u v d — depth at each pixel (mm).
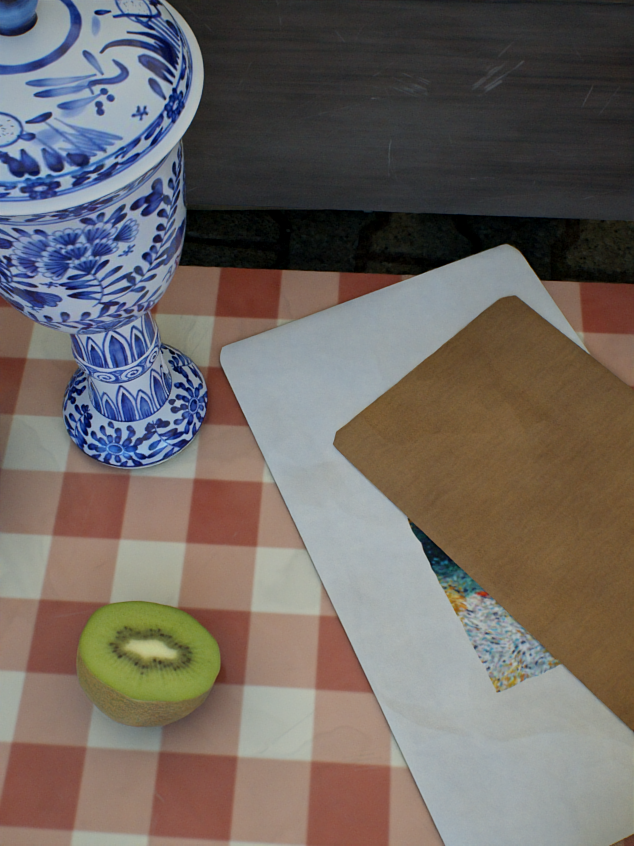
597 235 1499
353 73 467
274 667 453
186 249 1499
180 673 418
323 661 454
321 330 536
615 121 482
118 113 306
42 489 496
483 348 528
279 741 437
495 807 422
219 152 516
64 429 512
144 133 311
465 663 451
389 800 425
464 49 451
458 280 550
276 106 487
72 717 444
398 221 1518
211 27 449
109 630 424
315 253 1492
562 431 504
